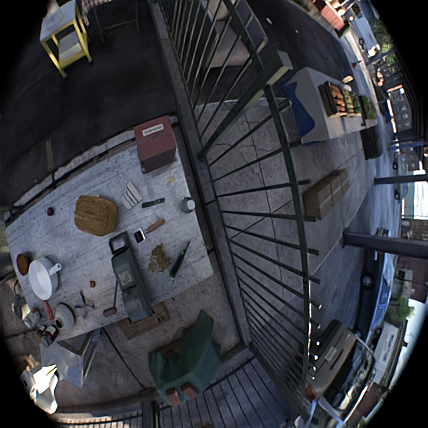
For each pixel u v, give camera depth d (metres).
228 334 1.817
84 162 1.228
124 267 0.613
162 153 0.578
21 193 0.904
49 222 0.555
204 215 1.671
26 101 0.820
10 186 0.818
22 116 0.821
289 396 0.939
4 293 0.713
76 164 1.191
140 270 0.746
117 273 0.602
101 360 1.253
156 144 0.558
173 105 1.519
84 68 1.116
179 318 1.596
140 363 1.429
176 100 1.443
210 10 0.928
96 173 0.656
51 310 0.538
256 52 0.453
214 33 0.928
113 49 1.221
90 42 1.056
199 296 1.670
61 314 0.522
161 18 1.271
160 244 0.781
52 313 0.539
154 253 0.705
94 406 1.101
